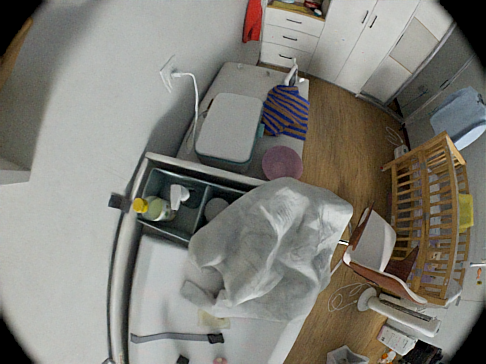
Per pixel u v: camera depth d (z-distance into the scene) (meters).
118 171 0.309
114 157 0.285
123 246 0.323
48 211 0.136
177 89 0.435
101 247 0.280
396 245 1.191
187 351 0.295
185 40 0.347
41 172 0.115
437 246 0.576
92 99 0.178
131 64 0.226
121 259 0.317
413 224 0.798
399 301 0.758
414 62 0.681
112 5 0.089
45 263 0.117
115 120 0.254
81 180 0.207
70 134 0.159
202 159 0.465
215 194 0.427
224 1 0.389
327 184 1.347
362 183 1.351
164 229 0.350
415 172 0.865
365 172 1.378
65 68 0.095
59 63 0.079
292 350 0.979
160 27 0.232
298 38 1.188
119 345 0.256
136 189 0.348
